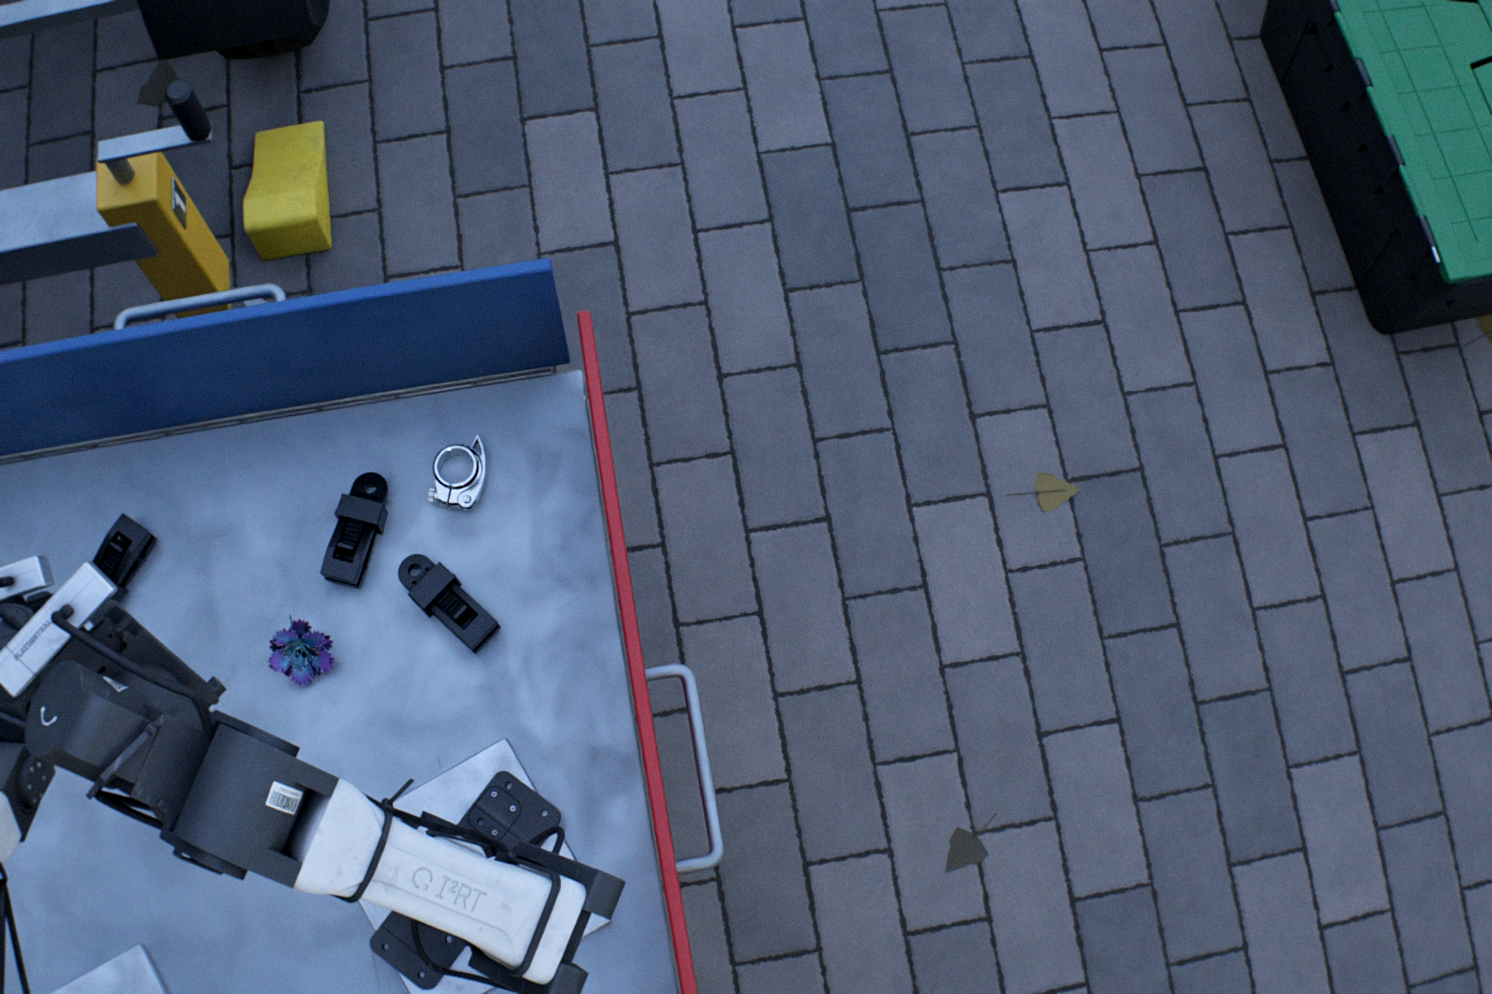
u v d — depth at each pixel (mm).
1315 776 1903
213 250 1764
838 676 1923
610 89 2153
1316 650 1952
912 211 2112
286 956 1316
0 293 2036
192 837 780
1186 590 1970
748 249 2087
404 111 2134
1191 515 1999
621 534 1276
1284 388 2057
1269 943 1839
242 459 1449
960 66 2184
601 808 1367
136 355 1280
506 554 1431
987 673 1930
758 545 1969
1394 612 1970
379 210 2087
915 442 2015
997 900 1848
